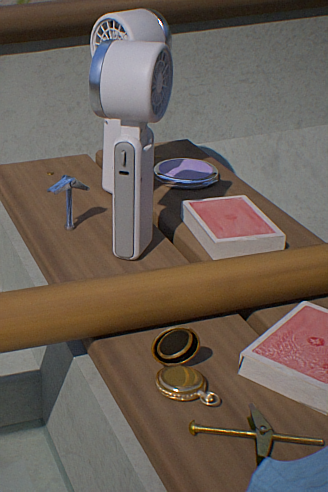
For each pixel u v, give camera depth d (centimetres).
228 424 49.0
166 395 51.1
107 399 54.9
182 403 50.9
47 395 71.1
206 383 52.8
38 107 93.9
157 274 57.7
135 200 65.1
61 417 66.8
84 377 57.3
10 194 81.9
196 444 47.5
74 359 59.4
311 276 59.8
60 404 66.4
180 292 57.1
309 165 101.6
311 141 102.2
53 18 89.6
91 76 61.0
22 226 75.8
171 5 92.6
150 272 58.0
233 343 56.9
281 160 101.0
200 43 96.8
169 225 75.0
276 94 100.8
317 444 46.4
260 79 100.1
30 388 72.7
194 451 46.9
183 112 98.2
